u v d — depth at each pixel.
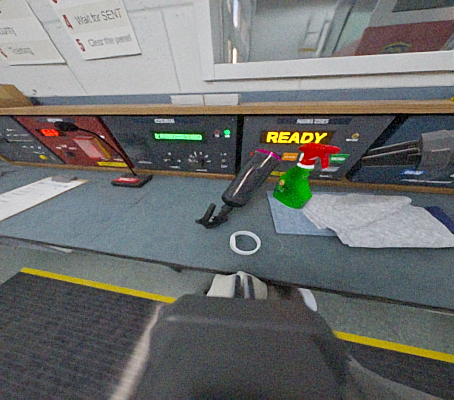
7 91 0.585
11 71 0.596
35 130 0.573
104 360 0.641
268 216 0.426
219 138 0.475
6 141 0.645
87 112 0.468
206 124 0.445
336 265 0.302
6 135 0.626
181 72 0.508
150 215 0.440
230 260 0.316
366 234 0.329
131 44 0.466
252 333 0.080
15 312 0.793
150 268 0.981
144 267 0.987
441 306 0.242
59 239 0.372
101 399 0.559
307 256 0.320
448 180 0.464
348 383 0.196
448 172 0.443
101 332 0.718
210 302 0.102
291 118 0.393
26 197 0.527
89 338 0.701
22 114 0.515
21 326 0.743
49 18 0.453
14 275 0.959
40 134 0.585
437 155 0.185
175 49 0.463
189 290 0.865
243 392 0.054
